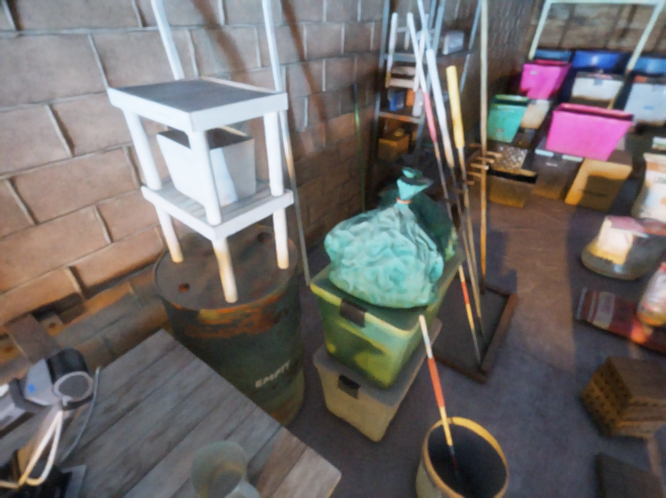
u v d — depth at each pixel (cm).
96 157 135.3
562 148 362.2
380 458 161.6
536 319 235.8
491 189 373.4
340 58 237.5
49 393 64.3
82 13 116.3
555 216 354.4
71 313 149.2
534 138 483.1
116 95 95.2
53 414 71.0
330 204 297.8
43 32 109.8
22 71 109.3
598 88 418.9
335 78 240.9
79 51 119.2
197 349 126.7
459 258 140.3
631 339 222.6
